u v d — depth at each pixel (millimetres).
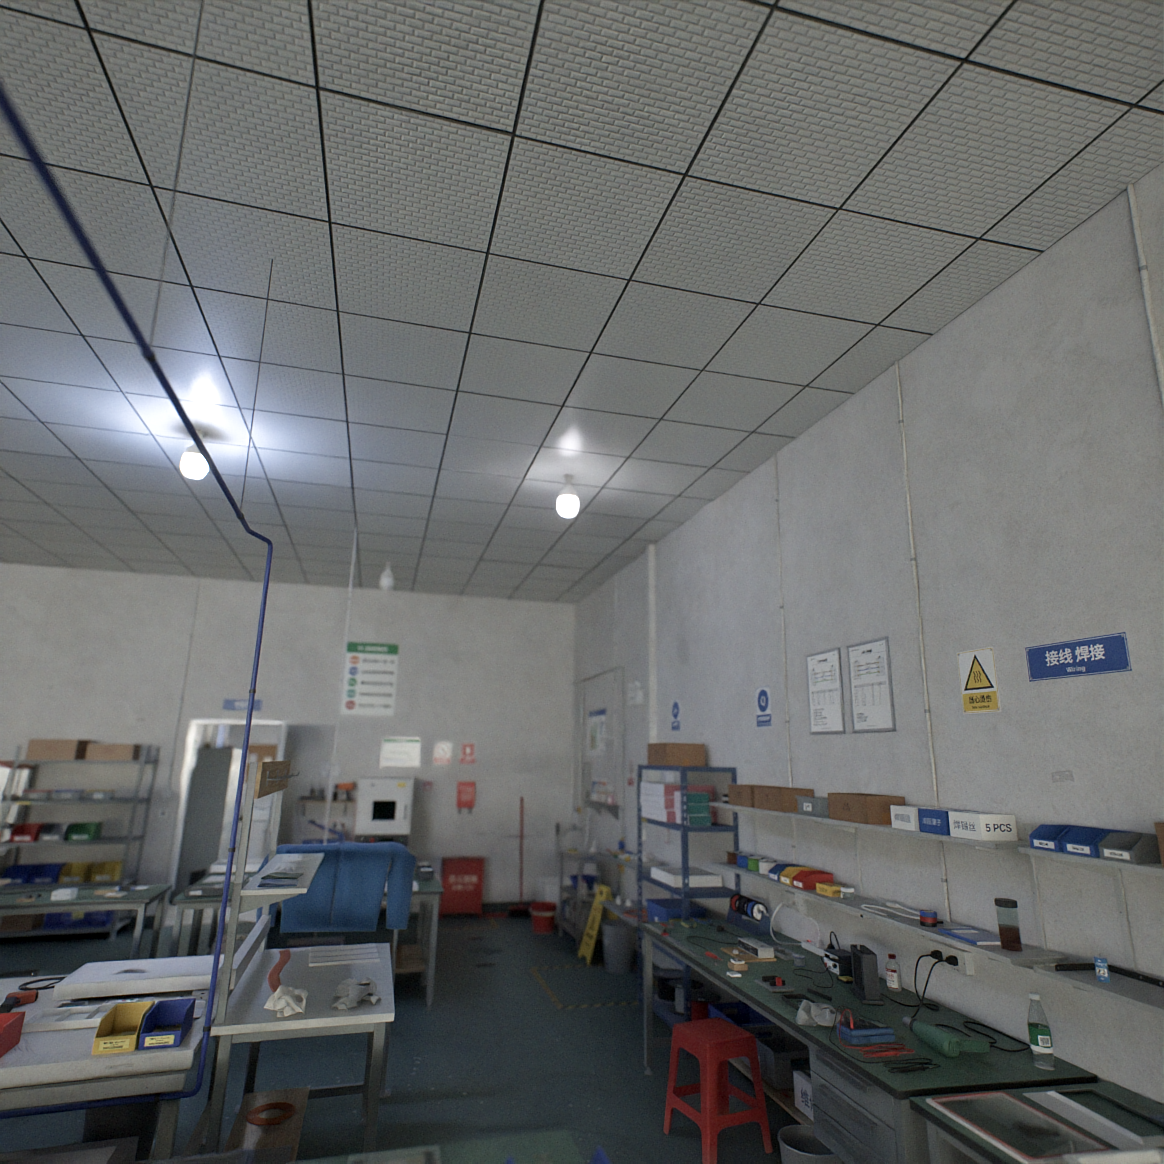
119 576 8474
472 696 9177
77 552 7710
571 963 6632
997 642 3031
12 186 2759
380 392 4189
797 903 4191
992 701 3030
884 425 3839
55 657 8140
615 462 5103
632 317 3435
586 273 3135
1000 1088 2423
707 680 5652
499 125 2430
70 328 3649
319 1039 4807
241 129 2471
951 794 3206
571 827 9105
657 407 4300
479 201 2748
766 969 3617
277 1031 2830
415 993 5736
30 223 2944
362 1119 3775
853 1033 2701
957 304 3312
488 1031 4971
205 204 2806
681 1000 5041
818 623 4270
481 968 6429
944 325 3469
